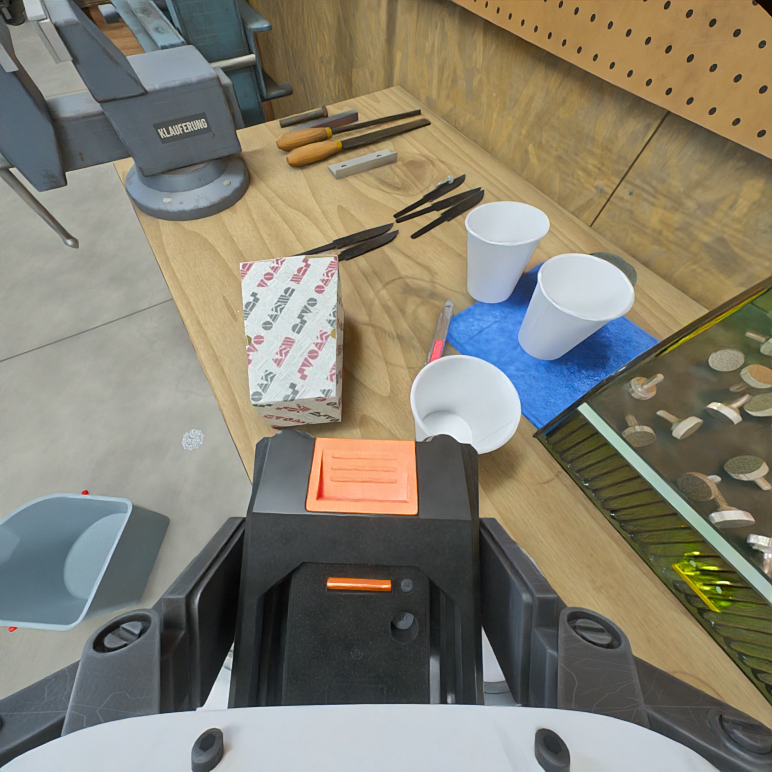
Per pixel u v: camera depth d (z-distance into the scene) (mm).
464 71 584
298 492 94
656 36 359
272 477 97
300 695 86
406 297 448
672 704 63
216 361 400
